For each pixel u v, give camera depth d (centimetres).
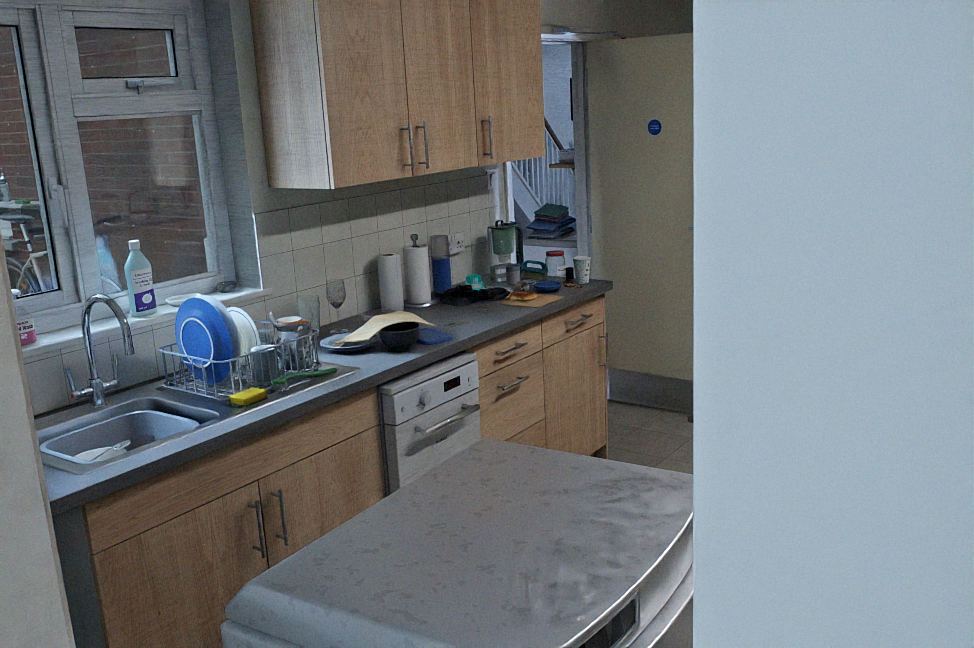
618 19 510.4
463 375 317.8
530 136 393.9
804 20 10.2
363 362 297.6
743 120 11.2
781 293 11.2
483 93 364.2
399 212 378.3
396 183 376.0
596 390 409.4
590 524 164.7
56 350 264.6
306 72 299.2
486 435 343.4
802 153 10.6
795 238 10.9
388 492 300.6
